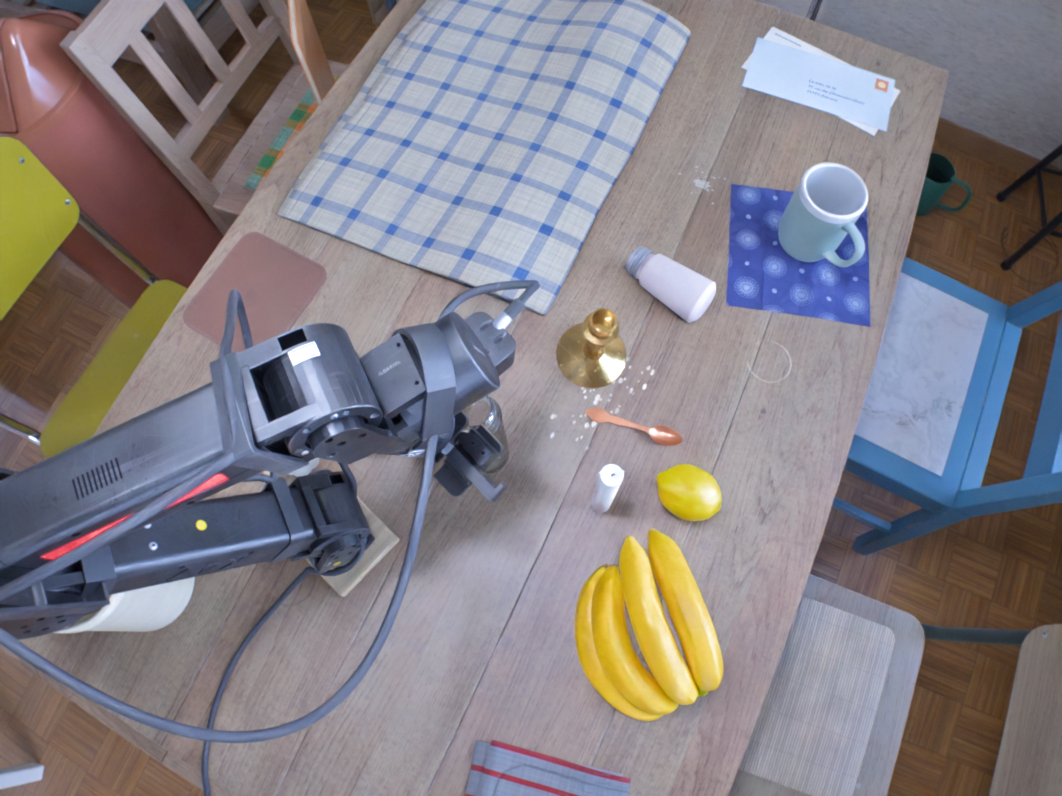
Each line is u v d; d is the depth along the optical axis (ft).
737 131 3.032
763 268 2.780
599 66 3.049
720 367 2.644
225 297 2.807
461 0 3.340
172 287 3.979
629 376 2.643
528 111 3.036
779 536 2.416
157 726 1.157
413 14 3.350
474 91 3.120
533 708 2.248
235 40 6.670
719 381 2.624
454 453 1.821
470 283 2.729
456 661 2.308
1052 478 2.796
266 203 2.975
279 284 2.819
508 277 2.728
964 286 3.824
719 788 2.139
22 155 3.010
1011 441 4.990
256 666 2.315
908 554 4.737
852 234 2.458
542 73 3.108
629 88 3.033
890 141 2.999
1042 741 2.251
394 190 2.944
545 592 2.379
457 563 2.422
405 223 2.887
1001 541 4.734
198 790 4.335
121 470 1.207
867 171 2.943
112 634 2.360
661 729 2.211
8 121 3.219
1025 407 5.079
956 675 4.433
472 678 2.287
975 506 3.240
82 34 3.042
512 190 2.852
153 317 3.915
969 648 4.490
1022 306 3.650
